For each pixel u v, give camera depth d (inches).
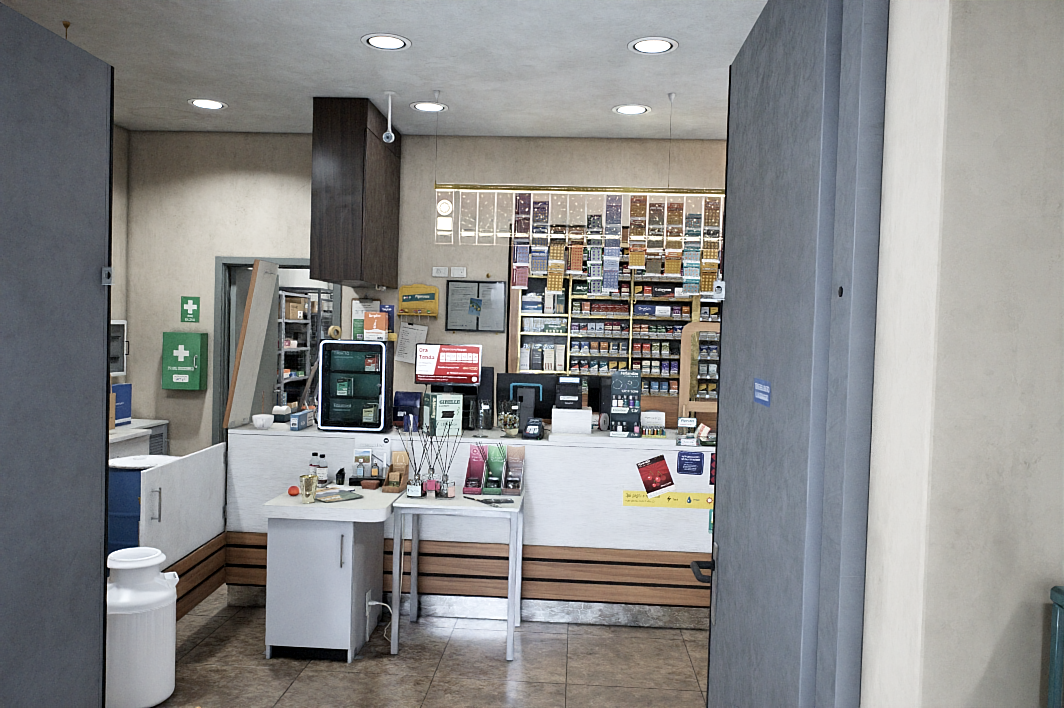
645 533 178.39
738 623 71.64
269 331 282.94
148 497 147.17
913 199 40.56
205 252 251.72
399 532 159.74
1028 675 38.17
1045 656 38.10
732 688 73.37
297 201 249.57
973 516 38.12
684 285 197.70
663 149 242.60
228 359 259.42
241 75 192.42
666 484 177.77
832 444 47.58
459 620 180.65
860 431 45.27
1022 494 37.96
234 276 256.28
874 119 44.76
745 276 73.27
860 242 44.98
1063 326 37.64
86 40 171.29
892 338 42.71
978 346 37.89
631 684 150.28
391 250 238.77
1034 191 37.55
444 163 246.58
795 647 53.44
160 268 252.70
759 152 69.05
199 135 250.80
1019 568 38.06
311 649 157.64
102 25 162.24
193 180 251.31
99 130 88.44
